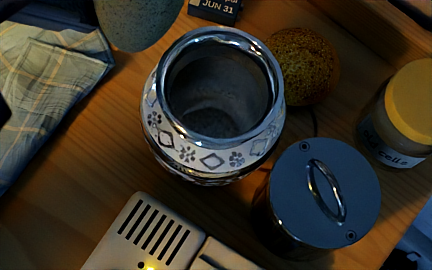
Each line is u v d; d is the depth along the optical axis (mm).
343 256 461
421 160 448
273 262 454
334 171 397
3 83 482
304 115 498
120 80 493
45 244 443
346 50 522
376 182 398
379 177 485
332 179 372
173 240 417
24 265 437
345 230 385
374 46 516
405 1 502
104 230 451
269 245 444
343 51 522
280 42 482
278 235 405
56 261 440
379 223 472
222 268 418
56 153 467
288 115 496
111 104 485
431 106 415
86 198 458
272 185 390
